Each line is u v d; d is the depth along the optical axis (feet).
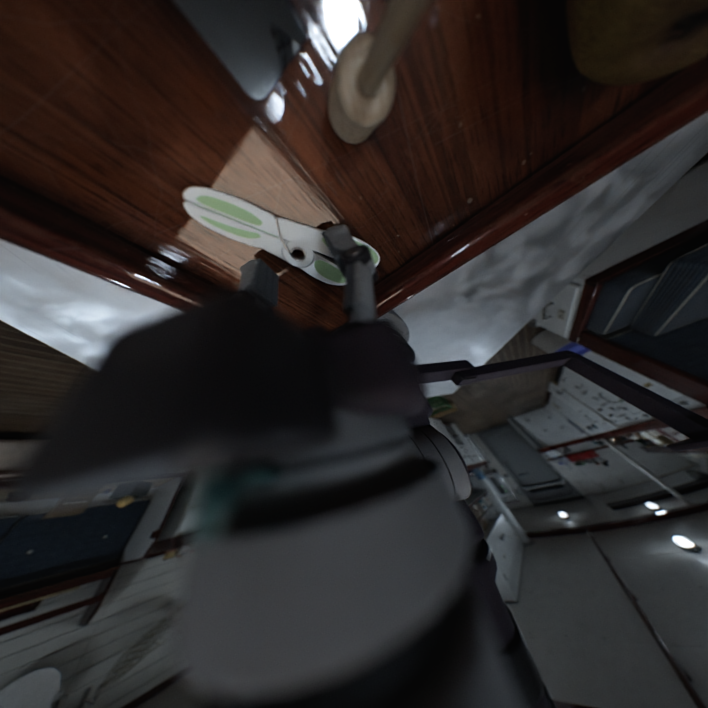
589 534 7.213
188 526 4.875
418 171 0.324
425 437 0.501
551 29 0.240
